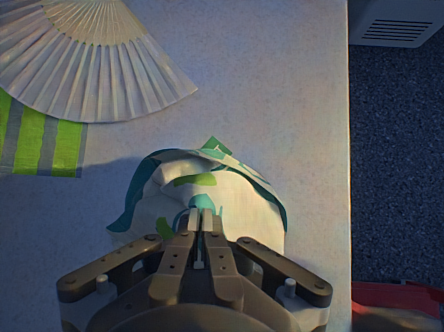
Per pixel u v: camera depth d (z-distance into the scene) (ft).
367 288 3.204
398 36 4.070
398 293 3.154
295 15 1.329
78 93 1.248
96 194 1.190
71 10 1.298
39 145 1.225
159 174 1.077
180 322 0.262
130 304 0.394
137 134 1.234
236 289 0.394
